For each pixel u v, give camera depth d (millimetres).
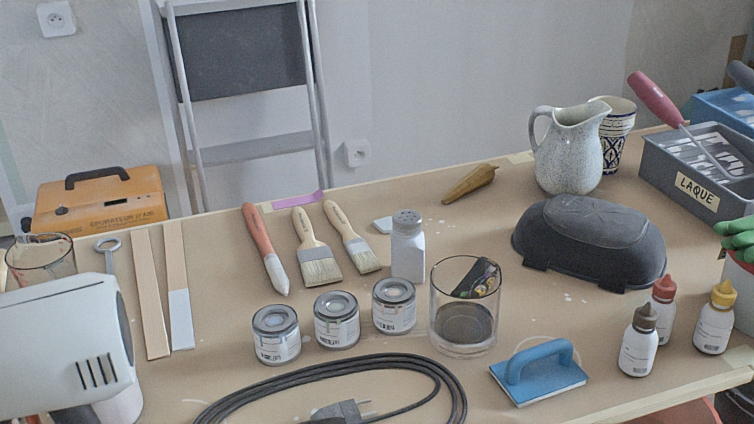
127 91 2034
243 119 2193
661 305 806
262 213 1117
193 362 837
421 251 922
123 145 2111
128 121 2079
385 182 1190
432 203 1128
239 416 765
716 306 793
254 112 2193
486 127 2507
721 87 2777
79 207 1846
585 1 2377
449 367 818
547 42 2411
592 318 883
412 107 2368
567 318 884
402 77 2298
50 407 570
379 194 1157
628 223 939
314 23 1985
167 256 1017
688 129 1172
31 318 545
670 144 1157
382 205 1127
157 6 1841
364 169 2430
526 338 856
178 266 996
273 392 790
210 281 971
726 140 1173
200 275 983
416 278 946
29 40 1882
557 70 2483
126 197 1883
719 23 2612
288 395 788
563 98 2553
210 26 1910
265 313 834
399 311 846
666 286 797
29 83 1936
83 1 1876
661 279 802
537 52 2418
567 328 869
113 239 1060
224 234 1069
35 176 2072
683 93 2728
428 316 895
